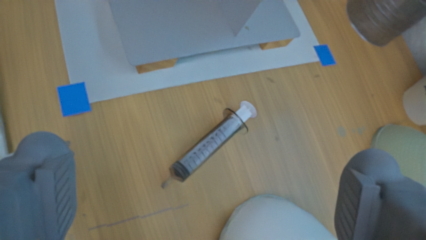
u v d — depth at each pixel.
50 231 0.128
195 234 0.263
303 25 0.385
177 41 0.294
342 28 0.413
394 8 0.362
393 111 0.394
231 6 0.307
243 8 0.291
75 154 0.253
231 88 0.322
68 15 0.288
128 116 0.278
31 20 0.276
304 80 0.357
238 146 0.303
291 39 0.346
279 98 0.337
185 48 0.294
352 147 0.349
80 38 0.285
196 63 0.316
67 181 0.148
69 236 0.230
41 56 0.269
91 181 0.250
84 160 0.254
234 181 0.290
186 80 0.306
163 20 0.296
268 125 0.322
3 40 0.261
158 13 0.297
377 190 0.127
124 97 0.282
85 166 0.252
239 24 0.303
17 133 0.242
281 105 0.335
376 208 0.127
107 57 0.287
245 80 0.331
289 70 0.355
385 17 0.378
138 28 0.285
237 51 0.337
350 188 0.145
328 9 0.416
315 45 0.380
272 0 0.354
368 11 0.392
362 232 0.130
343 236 0.146
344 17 0.423
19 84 0.254
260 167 0.303
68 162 0.151
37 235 0.126
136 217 0.252
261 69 0.340
